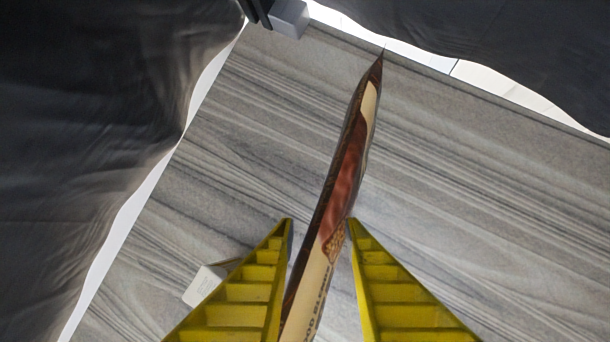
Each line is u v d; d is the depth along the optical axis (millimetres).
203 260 434
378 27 430
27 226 337
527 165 398
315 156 434
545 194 391
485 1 317
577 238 380
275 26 451
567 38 315
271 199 433
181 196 450
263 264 120
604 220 379
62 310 427
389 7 384
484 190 401
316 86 447
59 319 429
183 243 440
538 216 389
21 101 256
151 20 350
